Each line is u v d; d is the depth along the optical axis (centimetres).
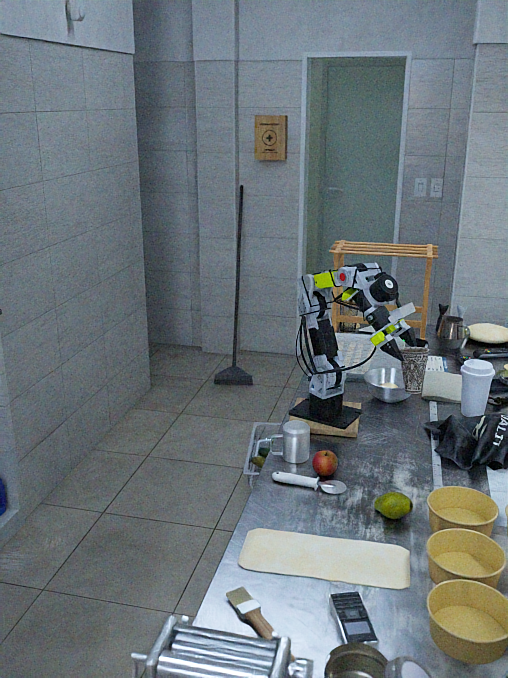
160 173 468.1
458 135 416.1
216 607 123.9
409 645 115.3
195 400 415.0
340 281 173.5
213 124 438.7
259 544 141.0
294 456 172.1
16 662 221.8
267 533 144.6
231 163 444.3
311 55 419.4
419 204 434.8
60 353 316.0
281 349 490.0
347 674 109.3
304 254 470.9
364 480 165.3
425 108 415.6
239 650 99.0
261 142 436.3
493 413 200.7
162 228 480.9
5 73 257.7
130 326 393.2
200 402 412.3
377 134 562.2
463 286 326.7
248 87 435.8
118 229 366.9
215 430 377.6
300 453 171.9
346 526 147.5
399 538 143.5
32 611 244.0
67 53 300.6
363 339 259.2
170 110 452.2
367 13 404.8
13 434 279.8
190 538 284.8
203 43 422.7
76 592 253.4
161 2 430.1
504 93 295.5
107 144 346.0
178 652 99.5
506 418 175.9
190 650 99.3
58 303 310.5
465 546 137.3
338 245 264.1
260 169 451.1
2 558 272.0
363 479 165.7
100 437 365.5
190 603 248.1
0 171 259.6
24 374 287.4
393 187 573.0
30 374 292.0
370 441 184.1
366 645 107.7
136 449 356.9
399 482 164.4
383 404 206.4
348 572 132.7
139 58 444.8
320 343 187.0
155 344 509.3
